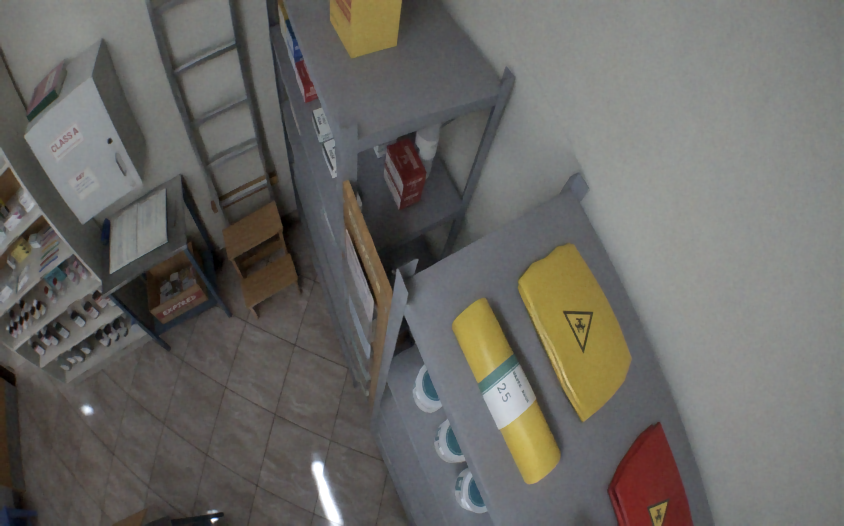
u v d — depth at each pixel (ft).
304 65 3.880
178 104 4.240
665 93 1.420
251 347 7.107
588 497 1.458
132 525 2.885
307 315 7.630
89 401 5.539
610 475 1.514
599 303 1.828
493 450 1.510
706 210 1.364
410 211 3.545
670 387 1.826
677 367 1.749
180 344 6.757
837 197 0.550
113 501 4.862
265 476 6.121
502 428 1.445
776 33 0.686
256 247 8.043
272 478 6.137
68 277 4.274
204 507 5.540
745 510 1.187
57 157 2.717
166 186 5.214
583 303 1.811
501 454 1.507
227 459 6.071
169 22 3.524
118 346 5.973
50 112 2.298
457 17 2.895
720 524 1.399
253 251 7.989
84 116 2.777
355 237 2.366
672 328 1.748
